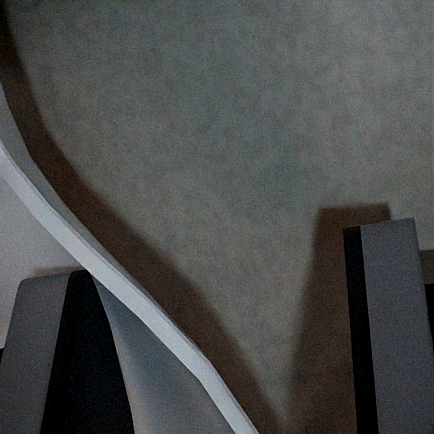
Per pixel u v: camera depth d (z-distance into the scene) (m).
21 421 0.095
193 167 0.125
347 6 0.112
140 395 0.120
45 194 0.100
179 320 0.133
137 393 0.121
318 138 0.119
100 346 0.110
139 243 0.131
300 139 0.120
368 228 0.104
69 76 0.125
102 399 0.109
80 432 0.100
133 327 0.111
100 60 0.123
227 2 0.116
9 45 0.126
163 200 0.128
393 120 0.115
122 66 0.123
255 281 0.128
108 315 0.114
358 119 0.117
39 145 0.130
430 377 0.089
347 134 0.118
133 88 0.124
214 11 0.117
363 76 0.115
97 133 0.127
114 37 0.122
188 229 0.128
